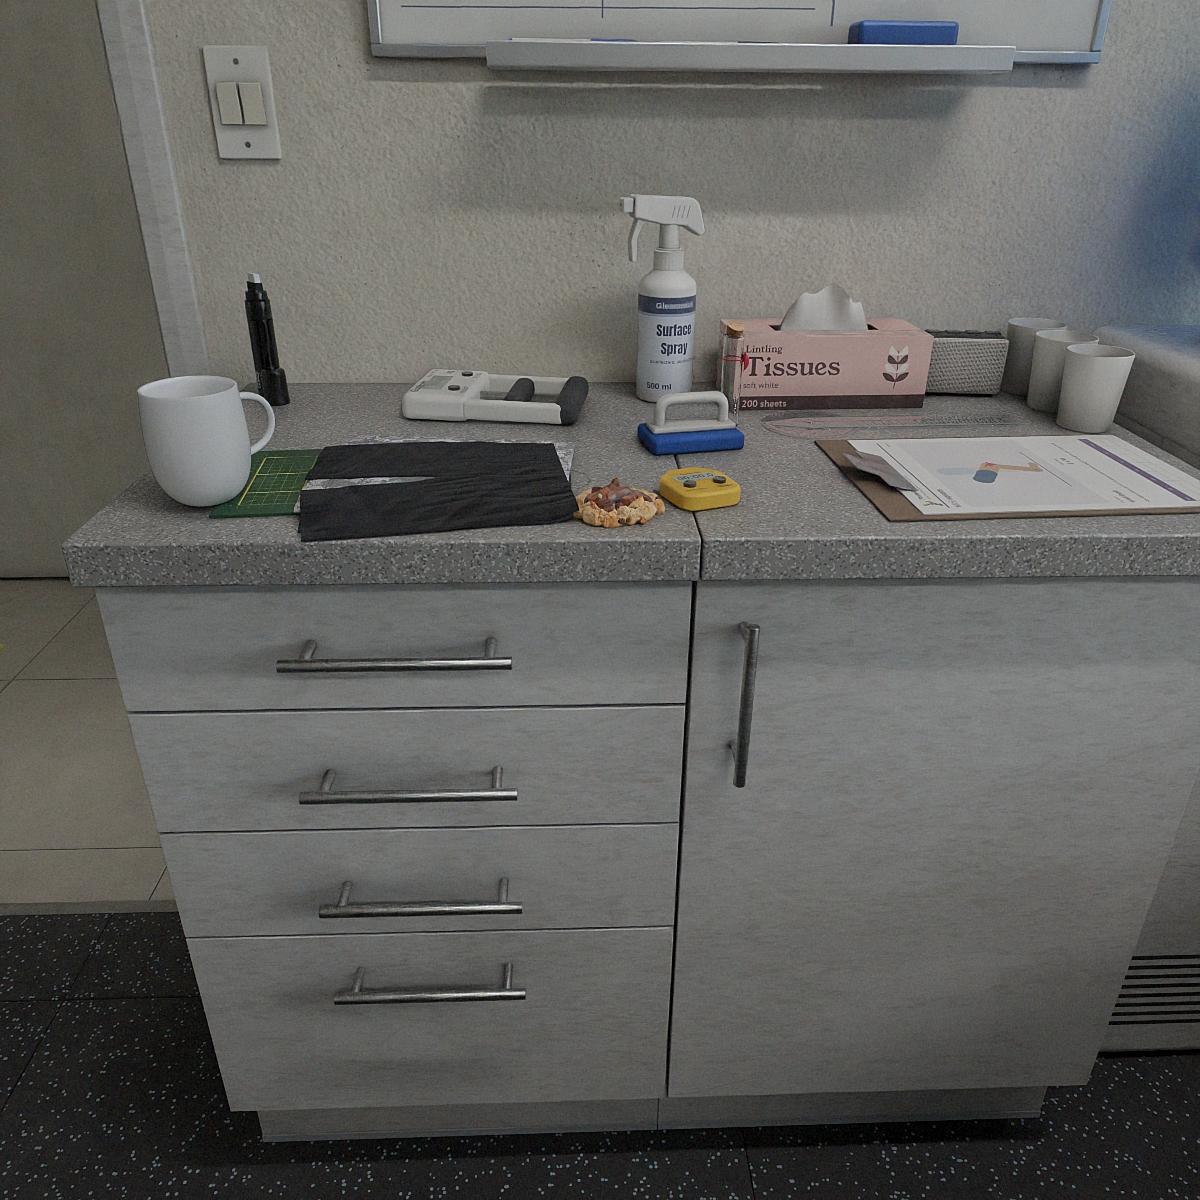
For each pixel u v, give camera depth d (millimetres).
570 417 1058
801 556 797
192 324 1181
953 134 1131
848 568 803
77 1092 1317
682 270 1105
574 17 1051
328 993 1048
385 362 1226
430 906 944
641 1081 1134
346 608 836
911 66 1012
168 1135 1263
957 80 1105
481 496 837
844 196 1157
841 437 1037
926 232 1179
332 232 1153
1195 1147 1258
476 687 877
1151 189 1167
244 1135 1263
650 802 946
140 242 2351
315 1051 1089
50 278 2381
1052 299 1222
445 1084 1123
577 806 944
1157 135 1140
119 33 1040
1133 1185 1213
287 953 1019
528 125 1109
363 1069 1106
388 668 814
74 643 2428
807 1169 1228
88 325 2435
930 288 1210
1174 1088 1335
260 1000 1049
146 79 1061
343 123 1101
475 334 1214
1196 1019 1335
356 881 977
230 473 817
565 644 861
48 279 2381
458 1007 1066
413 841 956
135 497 860
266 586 823
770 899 1010
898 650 877
